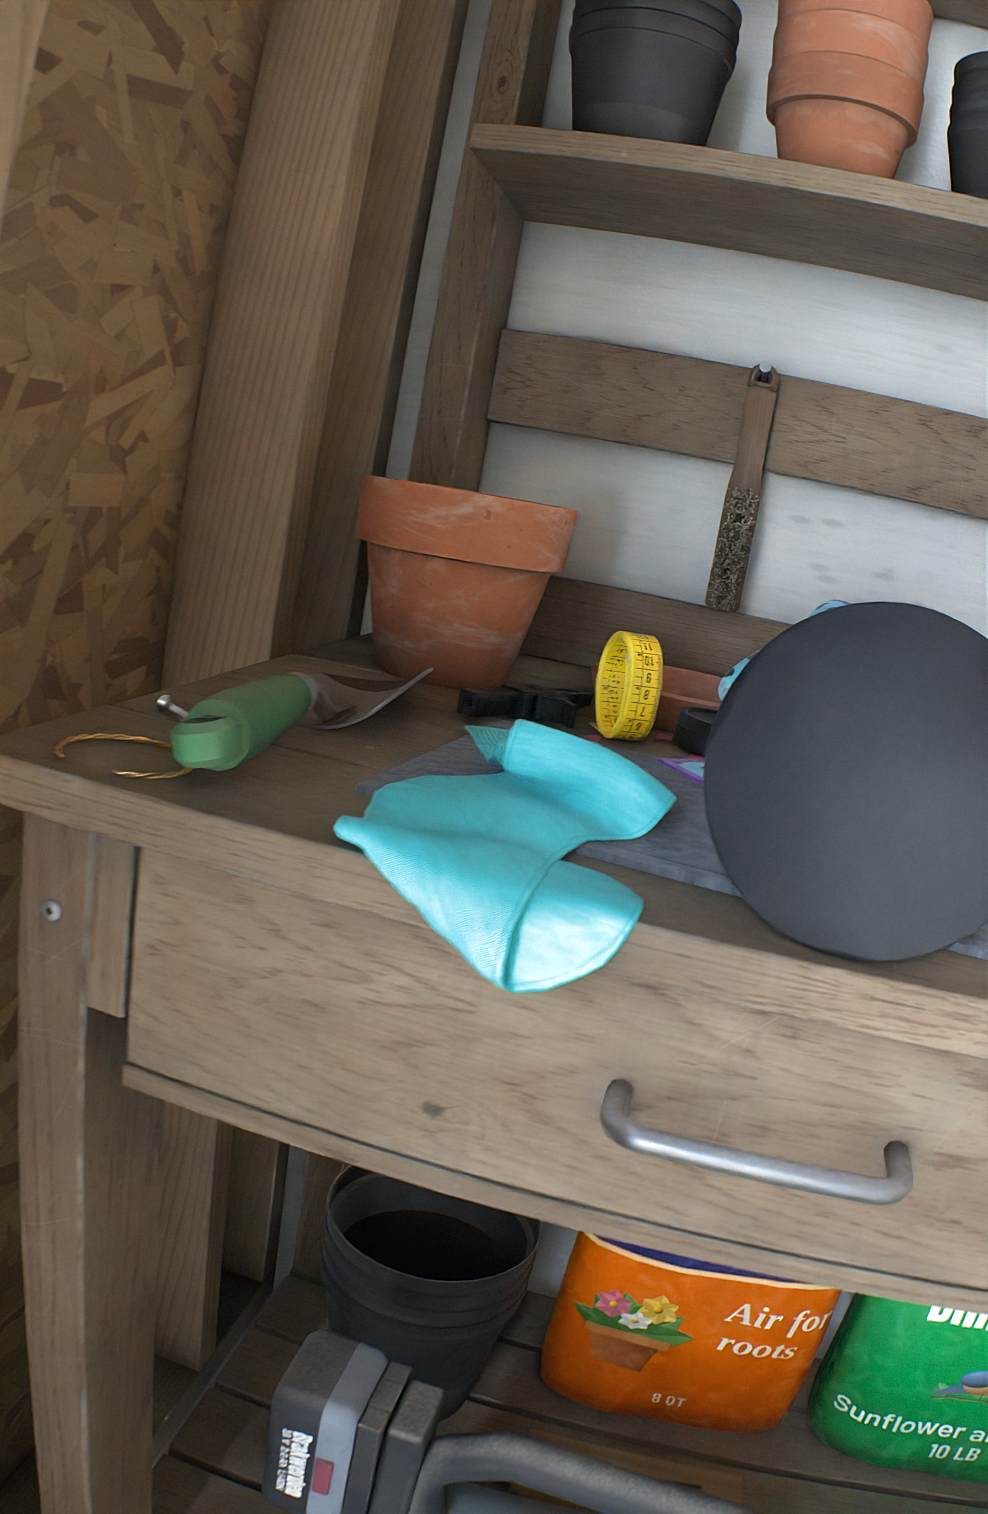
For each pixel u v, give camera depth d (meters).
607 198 0.765
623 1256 0.861
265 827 0.404
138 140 0.621
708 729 0.641
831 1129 0.384
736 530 0.843
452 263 0.820
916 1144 0.376
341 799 0.453
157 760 0.461
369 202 0.885
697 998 0.389
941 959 0.377
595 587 0.909
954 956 0.381
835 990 0.356
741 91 0.822
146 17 0.583
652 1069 0.399
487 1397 0.893
